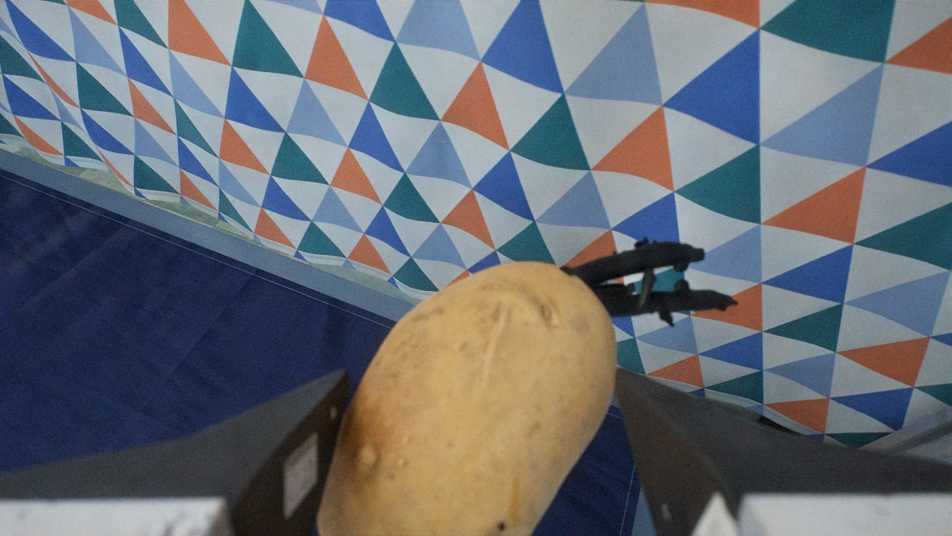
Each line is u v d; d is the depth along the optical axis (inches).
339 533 4.40
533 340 4.77
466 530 4.29
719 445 3.26
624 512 14.51
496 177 12.35
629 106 9.92
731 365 14.93
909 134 8.44
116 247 18.79
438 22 10.04
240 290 18.03
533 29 9.13
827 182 9.50
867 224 9.98
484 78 10.53
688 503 3.32
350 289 18.36
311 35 11.51
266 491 3.15
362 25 10.64
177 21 12.16
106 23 13.59
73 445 14.71
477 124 11.55
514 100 10.44
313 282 18.44
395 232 15.79
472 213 13.98
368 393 4.76
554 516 14.34
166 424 15.20
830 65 7.89
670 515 3.64
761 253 11.26
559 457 4.77
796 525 2.45
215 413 15.47
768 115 8.83
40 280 17.80
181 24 12.19
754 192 10.03
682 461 3.41
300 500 3.70
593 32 8.80
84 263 18.31
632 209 11.98
